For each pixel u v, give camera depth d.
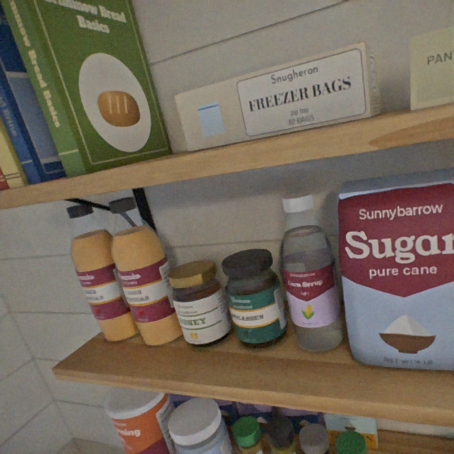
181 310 0.497
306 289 0.426
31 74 0.377
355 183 0.389
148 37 0.522
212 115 0.398
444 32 0.318
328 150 0.284
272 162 0.303
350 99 0.337
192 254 0.650
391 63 0.433
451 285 0.349
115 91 0.448
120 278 0.520
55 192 0.403
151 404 0.586
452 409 0.339
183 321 0.505
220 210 0.594
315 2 0.435
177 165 0.335
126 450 0.613
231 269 0.453
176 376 0.470
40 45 0.360
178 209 0.622
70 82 0.389
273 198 0.553
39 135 0.434
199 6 0.482
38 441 0.977
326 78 0.338
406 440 0.624
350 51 0.322
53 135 0.399
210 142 0.412
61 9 0.383
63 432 1.046
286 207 0.415
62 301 0.834
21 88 0.416
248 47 0.481
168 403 0.624
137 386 0.492
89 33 0.415
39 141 0.434
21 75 0.417
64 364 0.555
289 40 0.461
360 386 0.390
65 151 0.402
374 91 0.359
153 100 0.514
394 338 0.388
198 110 0.402
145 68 0.501
